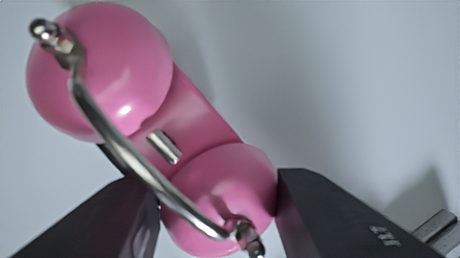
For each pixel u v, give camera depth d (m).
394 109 0.254
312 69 0.234
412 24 0.246
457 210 0.286
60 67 0.076
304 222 0.069
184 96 0.102
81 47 0.074
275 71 0.228
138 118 0.085
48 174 0.206
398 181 0.266
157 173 0.056
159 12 0.205
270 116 0.233
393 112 0.255
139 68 0.079
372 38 0.240
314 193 0.082
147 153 0.101
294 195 0.081
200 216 0.060
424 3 0.246
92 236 0.064
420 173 0.270
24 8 0.188
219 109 0.224
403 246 0.060
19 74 0.193
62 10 0.193
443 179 0.277
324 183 0.087
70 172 0.209
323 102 0.240
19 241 0.209
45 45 0.070
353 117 0.247
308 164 0.245
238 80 0.223
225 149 0.095
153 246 0.089
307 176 0.092
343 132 0.247
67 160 0.207
